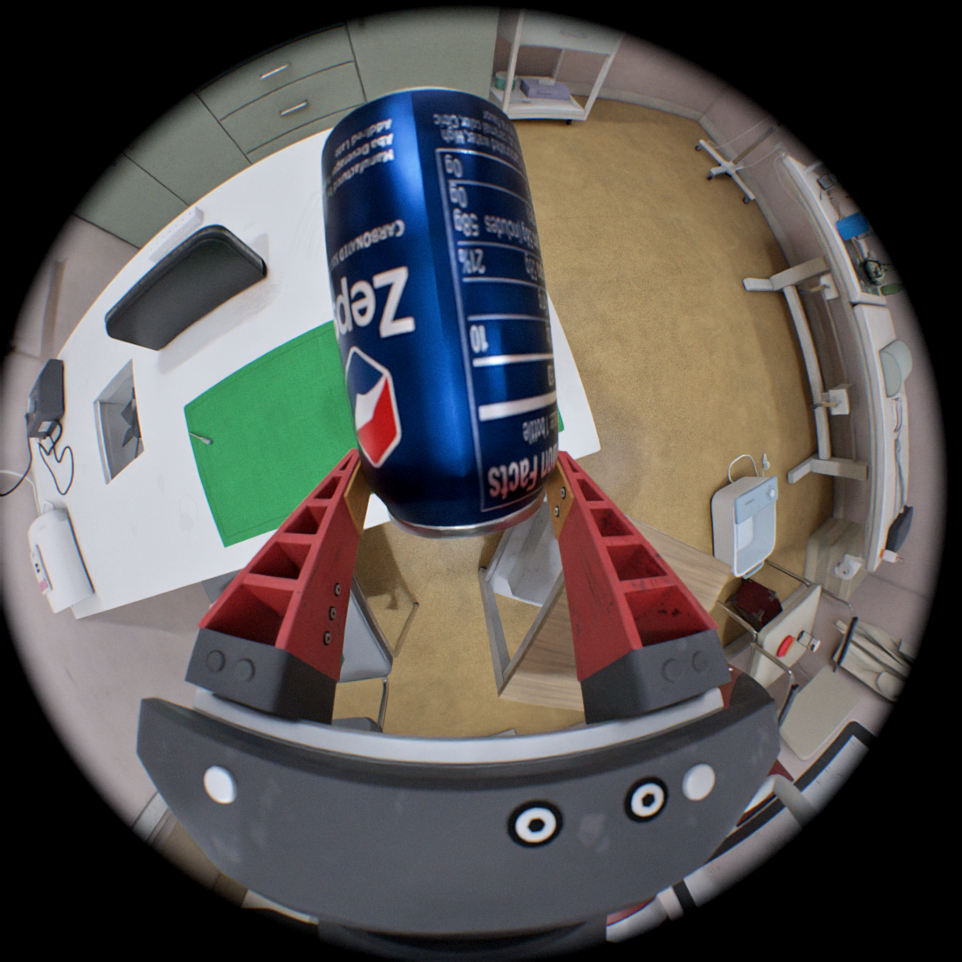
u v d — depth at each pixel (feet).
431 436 0.210
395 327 0.184
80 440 0.856
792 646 2.472
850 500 3.338
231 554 0.980
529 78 2.110
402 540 3.560
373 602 3.665
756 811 0.323
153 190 1.272
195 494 0.941
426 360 0.190
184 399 0.884
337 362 0.898
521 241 0.180
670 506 3.628
